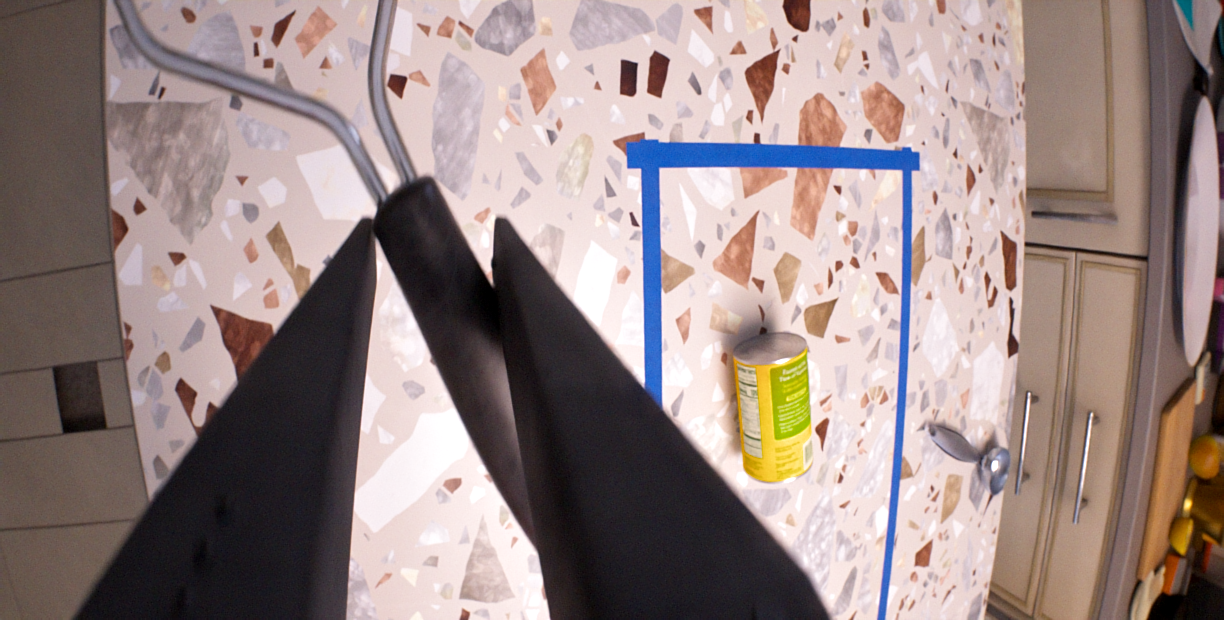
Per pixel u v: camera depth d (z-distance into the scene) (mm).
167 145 383
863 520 675
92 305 920
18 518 880
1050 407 875
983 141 688
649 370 546
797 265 593
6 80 798
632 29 504
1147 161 664
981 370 734
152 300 391
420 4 441
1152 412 670
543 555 93
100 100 886
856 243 619
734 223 561
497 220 155
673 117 527
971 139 678
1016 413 950
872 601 704
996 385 753
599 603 65
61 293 892
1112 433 751
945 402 709
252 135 407
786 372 511
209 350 412
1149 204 669
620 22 500
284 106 125
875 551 692
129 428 969
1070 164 805
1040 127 855
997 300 732
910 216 647
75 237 894
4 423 858
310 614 60
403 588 487
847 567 676
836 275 613
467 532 503
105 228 917
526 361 107
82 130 878
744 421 545
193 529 60
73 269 900
